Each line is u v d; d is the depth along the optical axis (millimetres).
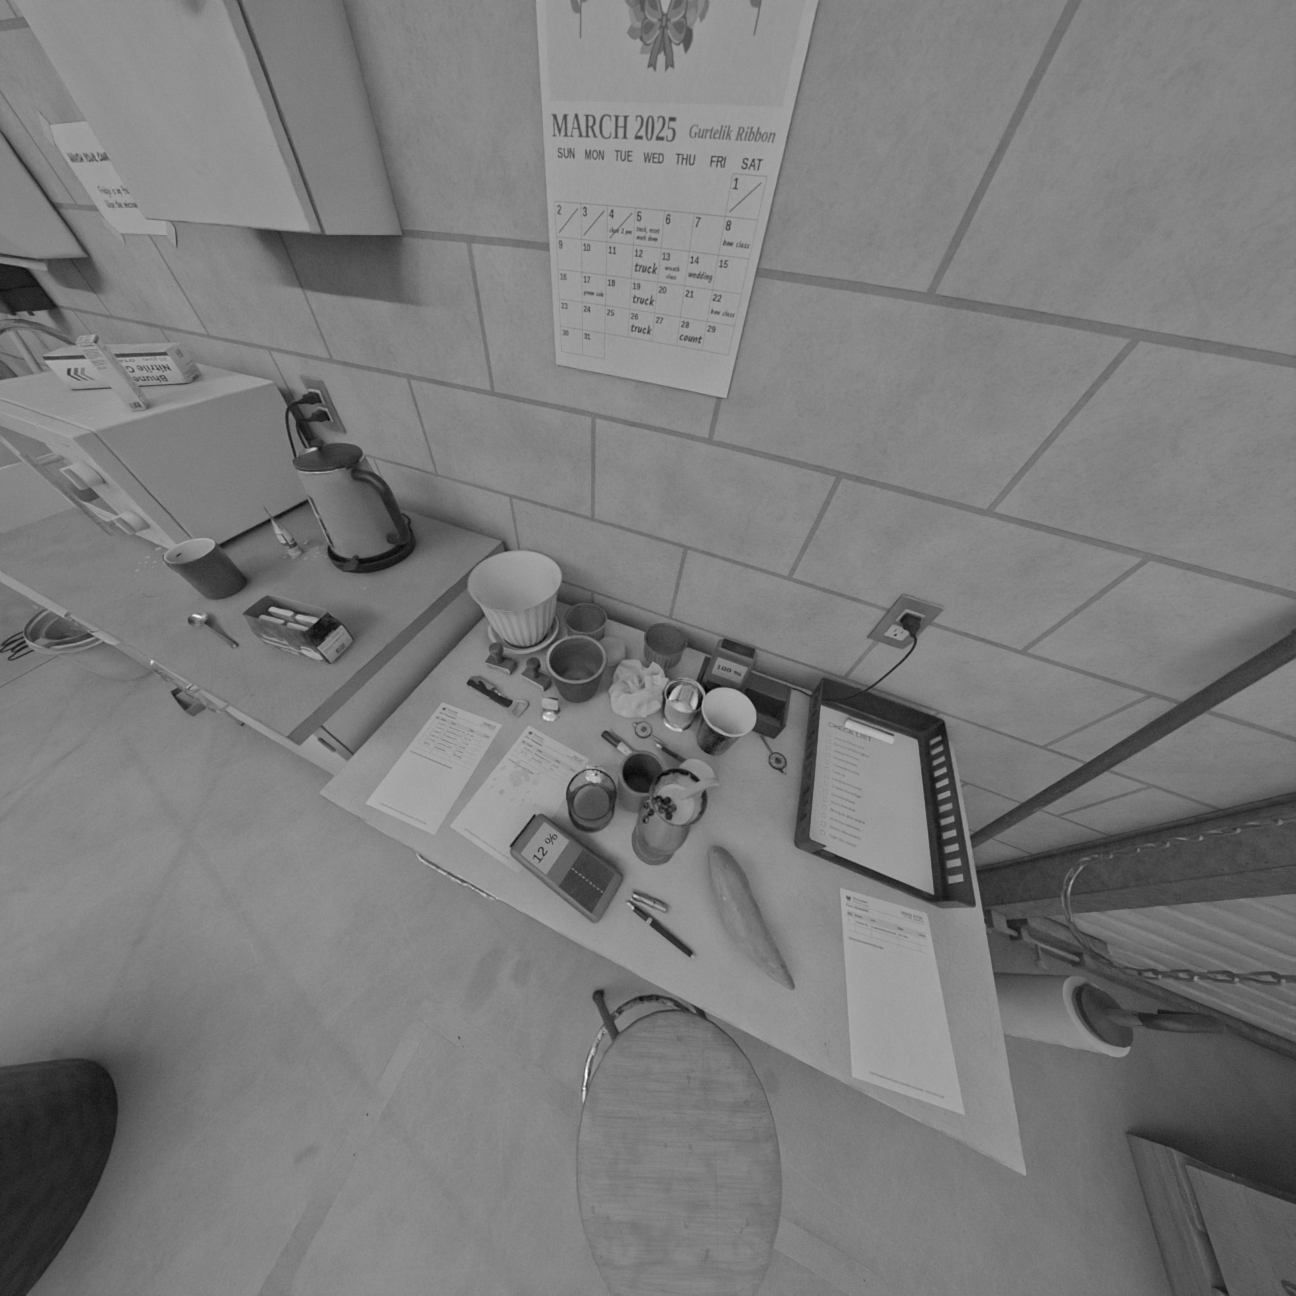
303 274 641
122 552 785
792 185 370
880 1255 759
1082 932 1014
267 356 807
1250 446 362
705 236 420
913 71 299
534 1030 963
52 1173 681
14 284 903
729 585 756
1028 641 592
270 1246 718
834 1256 755
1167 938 868
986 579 555
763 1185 532
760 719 727
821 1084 927
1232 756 581
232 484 790
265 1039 910
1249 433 357
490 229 495
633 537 768
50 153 661
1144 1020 629
